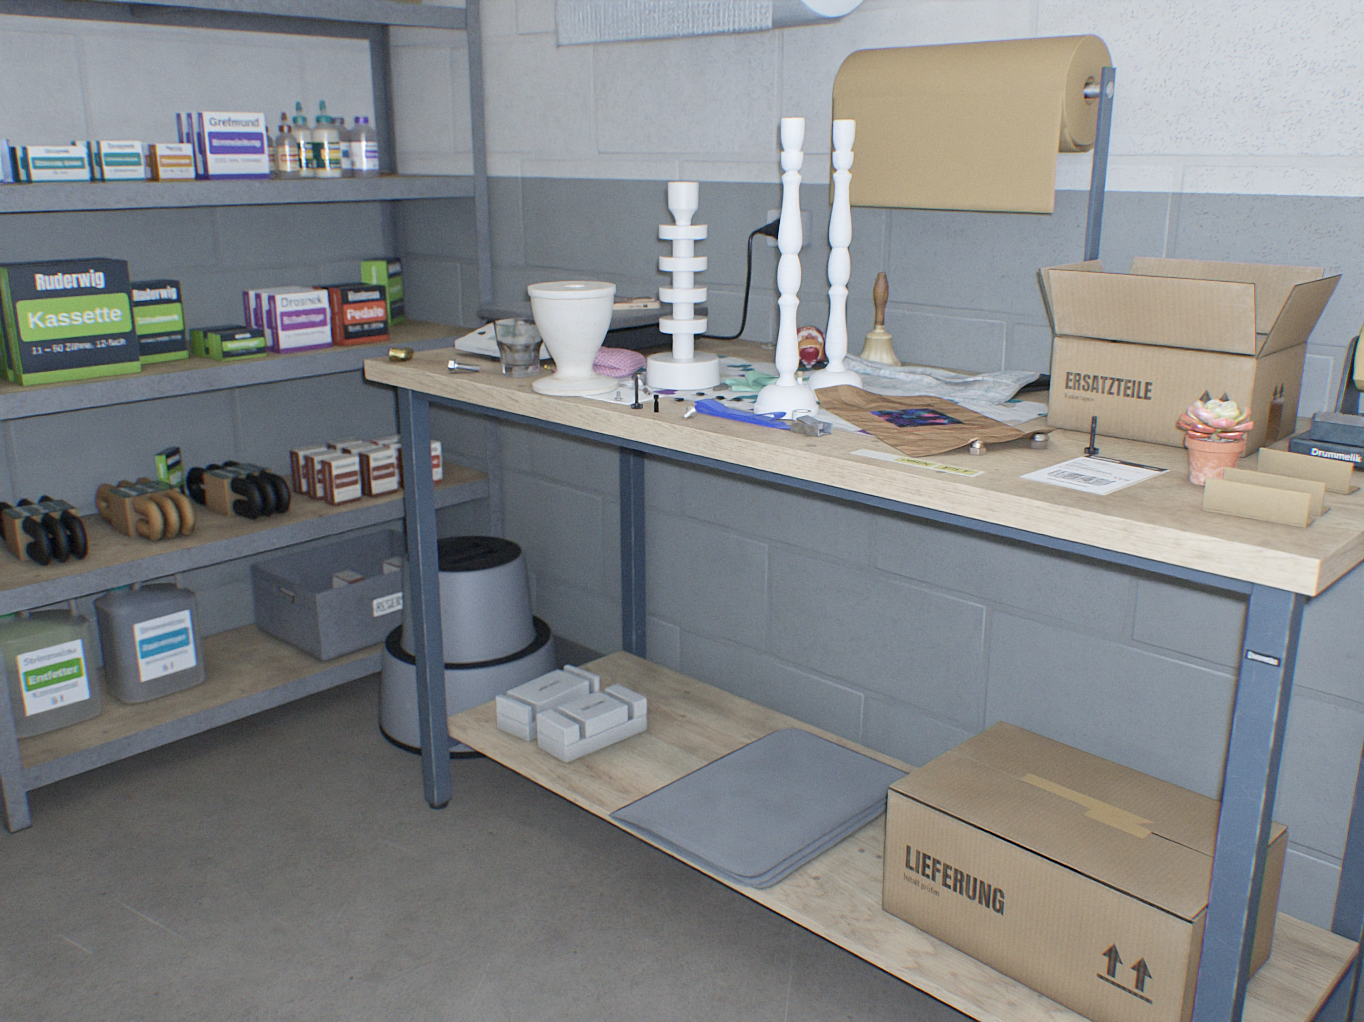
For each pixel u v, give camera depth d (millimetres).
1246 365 1459
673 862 2250
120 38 2581
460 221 2972
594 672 2652
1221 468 1348
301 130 2661
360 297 2719
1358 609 1720
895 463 1460
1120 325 1545
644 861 2253
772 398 1695
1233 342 1459
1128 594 1959
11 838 2328
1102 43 1737
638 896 2147
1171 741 1957
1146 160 1800
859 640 2365
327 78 2931
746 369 2076
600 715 2295
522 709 2329
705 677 2692
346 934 2044
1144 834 1636
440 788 2416
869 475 1454
